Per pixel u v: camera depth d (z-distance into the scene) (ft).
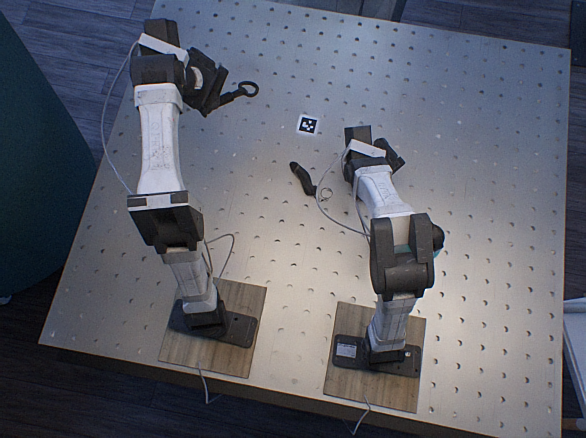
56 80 7.441
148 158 2.229
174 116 2.350
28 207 4.330
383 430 5.995
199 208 2.453
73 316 3.457
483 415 3.285
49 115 4.441
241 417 6.024
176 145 2.352
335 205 3.727
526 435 3.251
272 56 4.127
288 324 3.452
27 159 4.055
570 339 4.877
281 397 3.315
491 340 3.433
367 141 3.002
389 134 3.915
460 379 3.352
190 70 2.723
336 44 4.169
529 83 4.068
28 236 4.600
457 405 3.302
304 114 4.007
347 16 4.257
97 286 3.522
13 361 6.203
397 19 4.745
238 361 3.344
